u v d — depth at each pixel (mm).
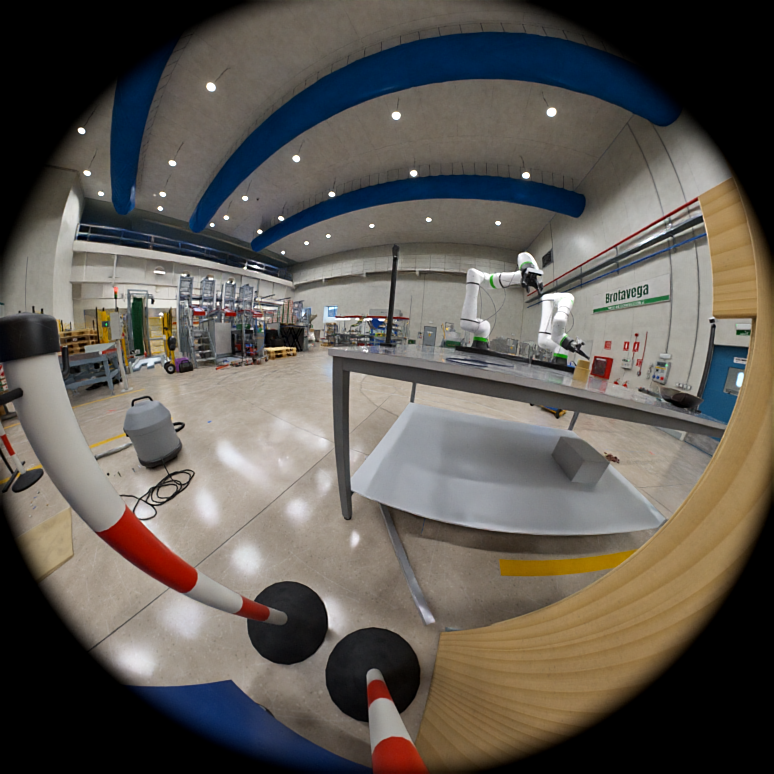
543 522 393
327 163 3917
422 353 537
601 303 2945
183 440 802
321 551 476
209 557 268
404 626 222
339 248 12926
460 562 446
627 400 177
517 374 311
